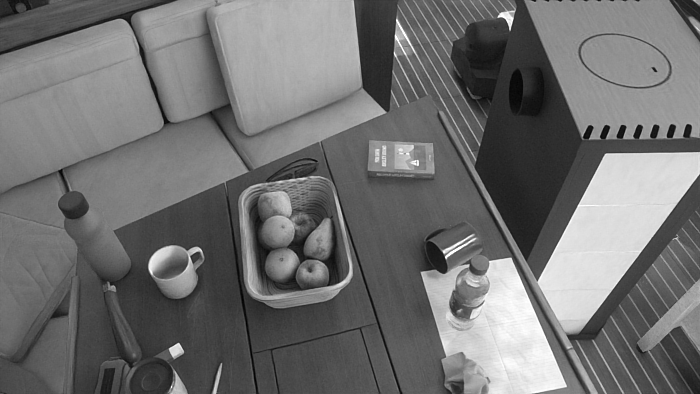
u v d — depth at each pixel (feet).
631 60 4.148
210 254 3.959
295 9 5.381
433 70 9.108
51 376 4.286
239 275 3.924
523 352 3.467
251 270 3.623
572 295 5.265
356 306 3.684
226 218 4.170
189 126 6.140
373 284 3.793
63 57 4.785
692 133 3.630
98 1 4.939
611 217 4.270
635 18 4.520
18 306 4.389
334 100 6.278
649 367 5.802
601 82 3.977
